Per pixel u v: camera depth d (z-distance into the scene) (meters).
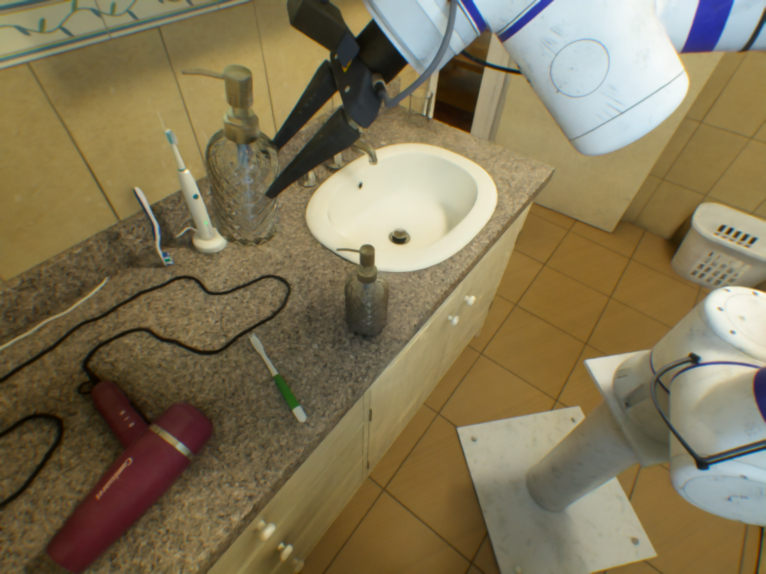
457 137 1.212
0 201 0.624
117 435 0.576
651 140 1.859
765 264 1.772
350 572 1.210
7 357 0.686
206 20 0.735
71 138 0.660
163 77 0.724
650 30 0.313
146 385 0.666
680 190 2.058
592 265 2.087
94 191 0.726
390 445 1.345
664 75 0.321
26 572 0.502
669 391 0.748
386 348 0.732
